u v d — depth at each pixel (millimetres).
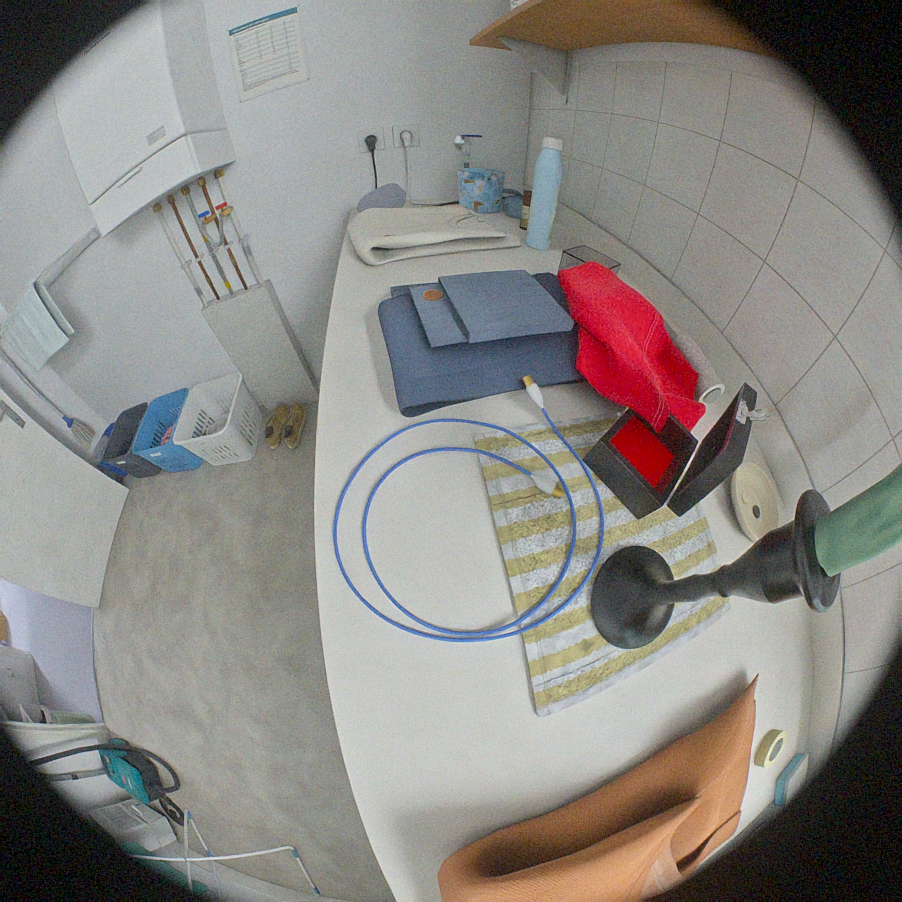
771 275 166
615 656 162
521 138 611
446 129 585
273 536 1125
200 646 819
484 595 208
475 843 61
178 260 728
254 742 598
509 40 222
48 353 440
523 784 108
